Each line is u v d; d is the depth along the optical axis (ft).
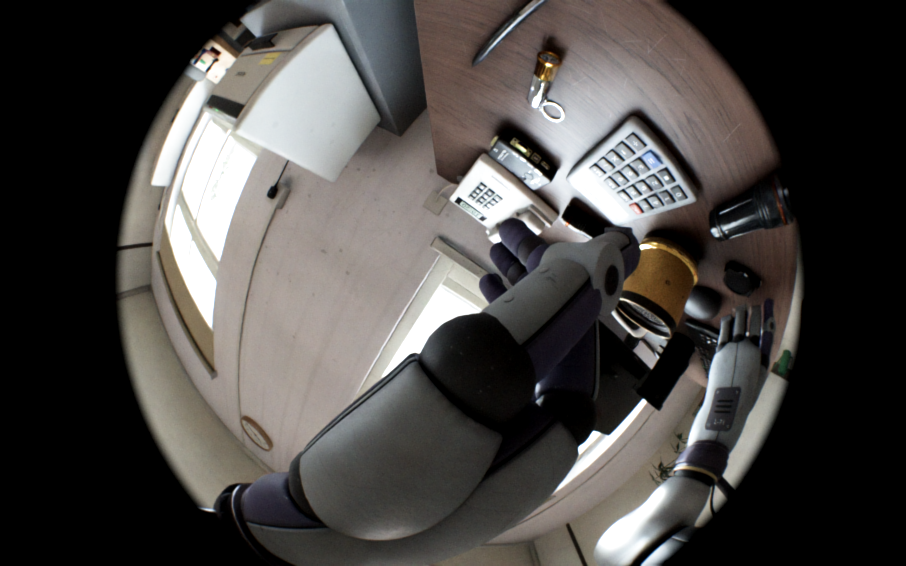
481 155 1.120
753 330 0.171
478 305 2.707
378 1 0.383
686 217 0.449
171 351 1.906
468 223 2.205
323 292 2.211
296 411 2.414
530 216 1.259
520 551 3.316
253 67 0.372
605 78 0.289
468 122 0.899
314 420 2.445
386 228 2.165
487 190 1.333
